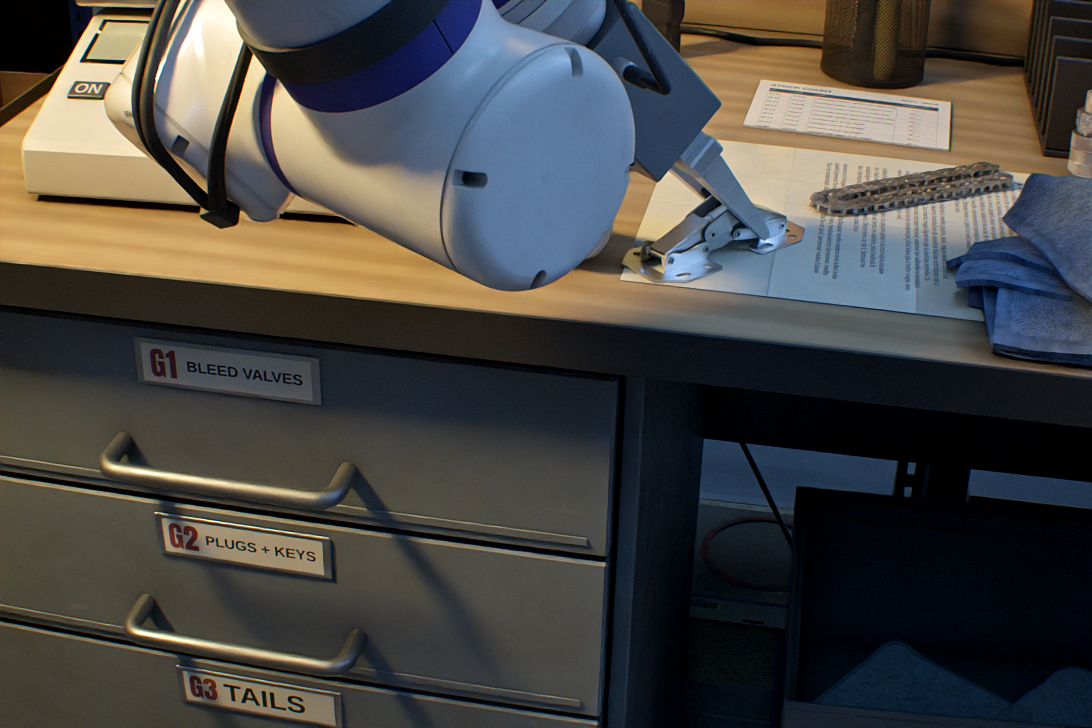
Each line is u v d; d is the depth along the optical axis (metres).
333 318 0.888
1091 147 1.035
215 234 0.949
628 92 0.824
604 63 0.606
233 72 0.641
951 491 1.540
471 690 1.026
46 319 0.956
